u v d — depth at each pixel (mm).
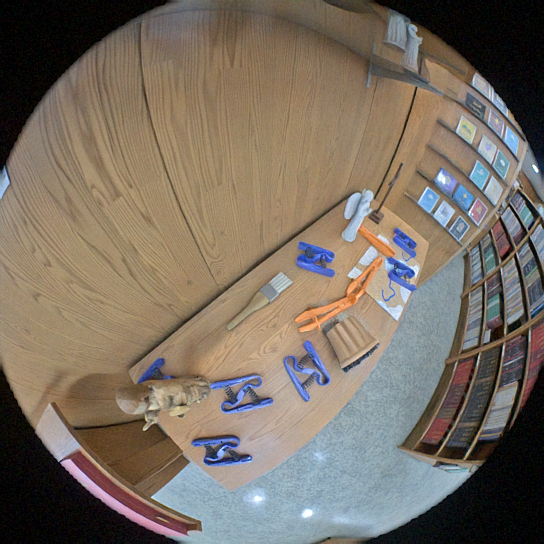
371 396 950
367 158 591
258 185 310
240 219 341
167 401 172
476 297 1019
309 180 418
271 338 401
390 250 528
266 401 308
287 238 558
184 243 275
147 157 141
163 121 123
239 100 160
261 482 603
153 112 106
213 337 396
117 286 211
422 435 556
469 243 742
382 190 1122
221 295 452
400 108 462
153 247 230
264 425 294
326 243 549
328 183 503
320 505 415
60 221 90
